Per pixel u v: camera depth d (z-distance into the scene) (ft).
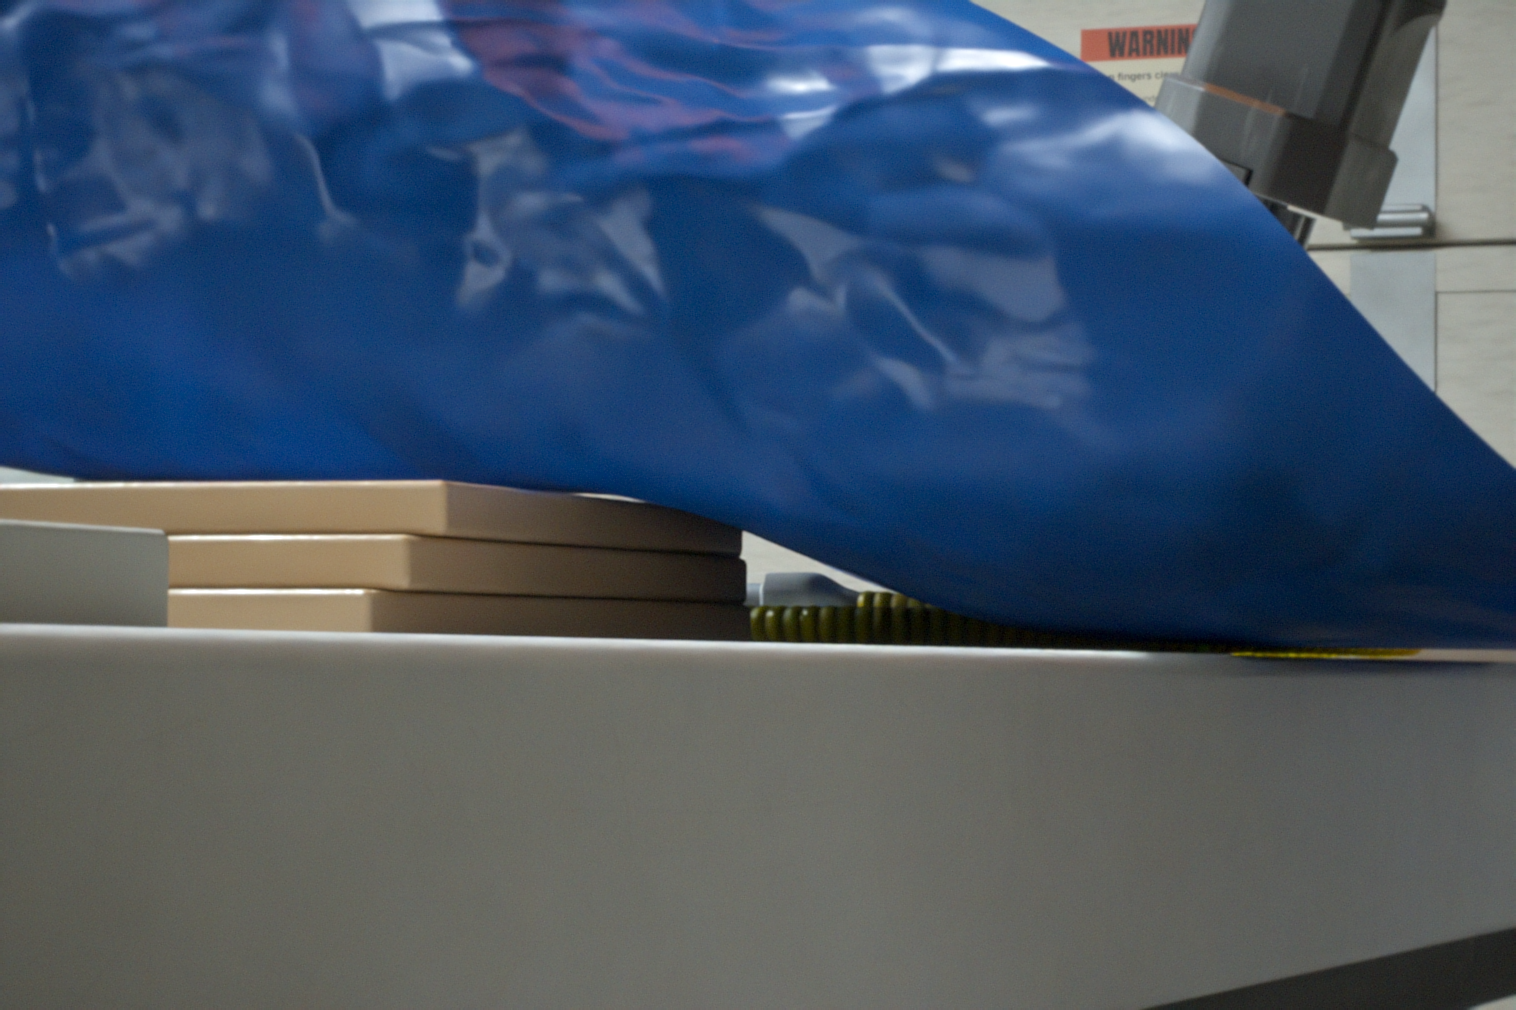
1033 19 12.034
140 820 1.073
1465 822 2.329
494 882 1.253
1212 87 3.939
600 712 1.320
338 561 1.841
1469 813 2.338
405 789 1.203
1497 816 2.397
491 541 1.905
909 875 1.561
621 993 1.333
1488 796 2.378
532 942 1.276
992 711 1.643
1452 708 2.304
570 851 1.300
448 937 1.226
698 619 2.081
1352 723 2.119
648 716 1.353
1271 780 1.989
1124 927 1.789
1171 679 1.850
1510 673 2.434
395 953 1.197
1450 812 2.299
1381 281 11.621
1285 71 3.971
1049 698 1.704
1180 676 1.862
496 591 1.905
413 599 1.850
